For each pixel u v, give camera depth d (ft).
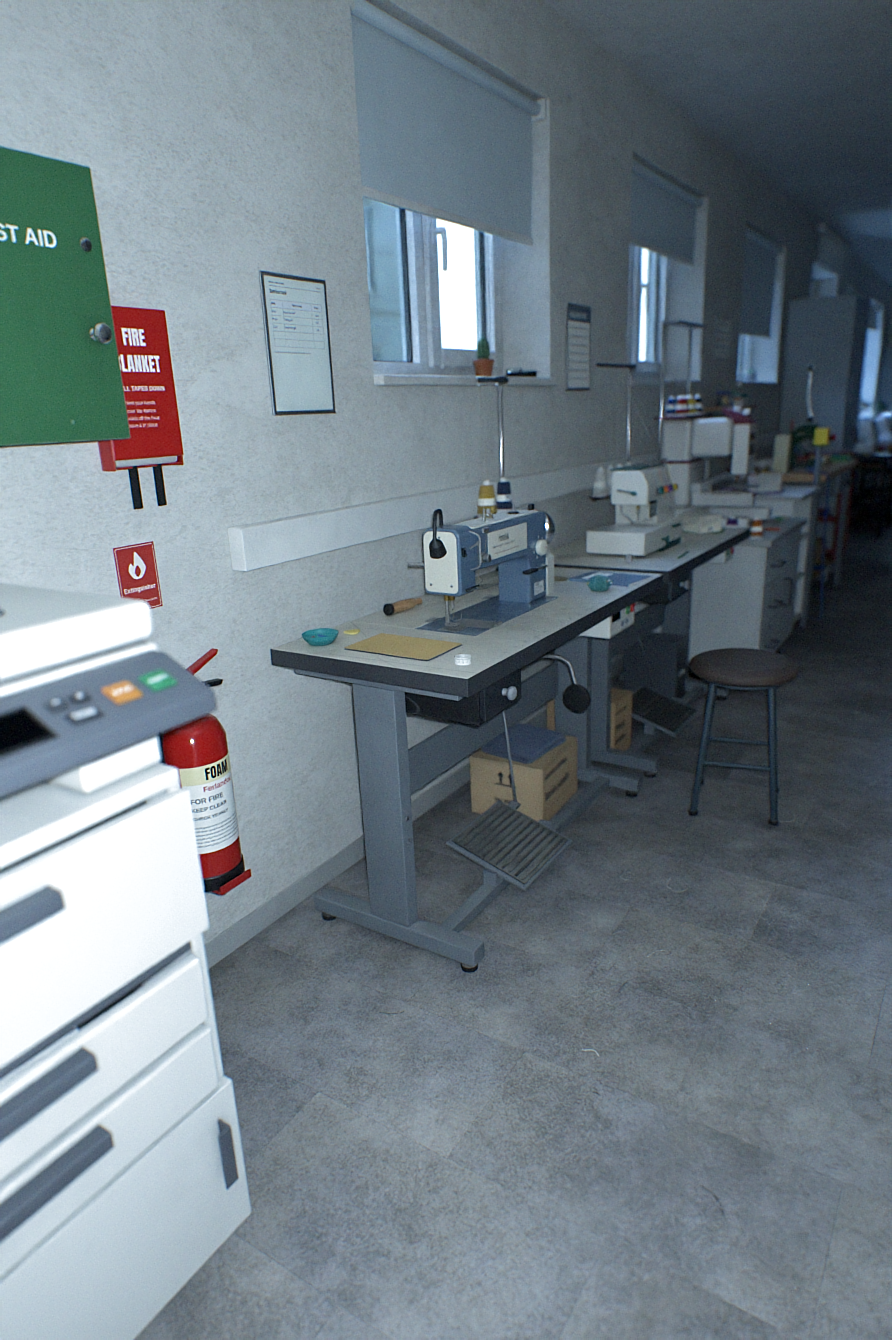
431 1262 4.357
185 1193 3.977
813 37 10.475
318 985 6.522
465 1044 5.845
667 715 10.941
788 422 20.893
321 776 7.688
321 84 6.573
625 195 11.609
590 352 11.321
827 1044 5.697
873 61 11.321
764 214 17.550
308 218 6.643
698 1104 5.259
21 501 4.988
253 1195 4.779
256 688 6.838
